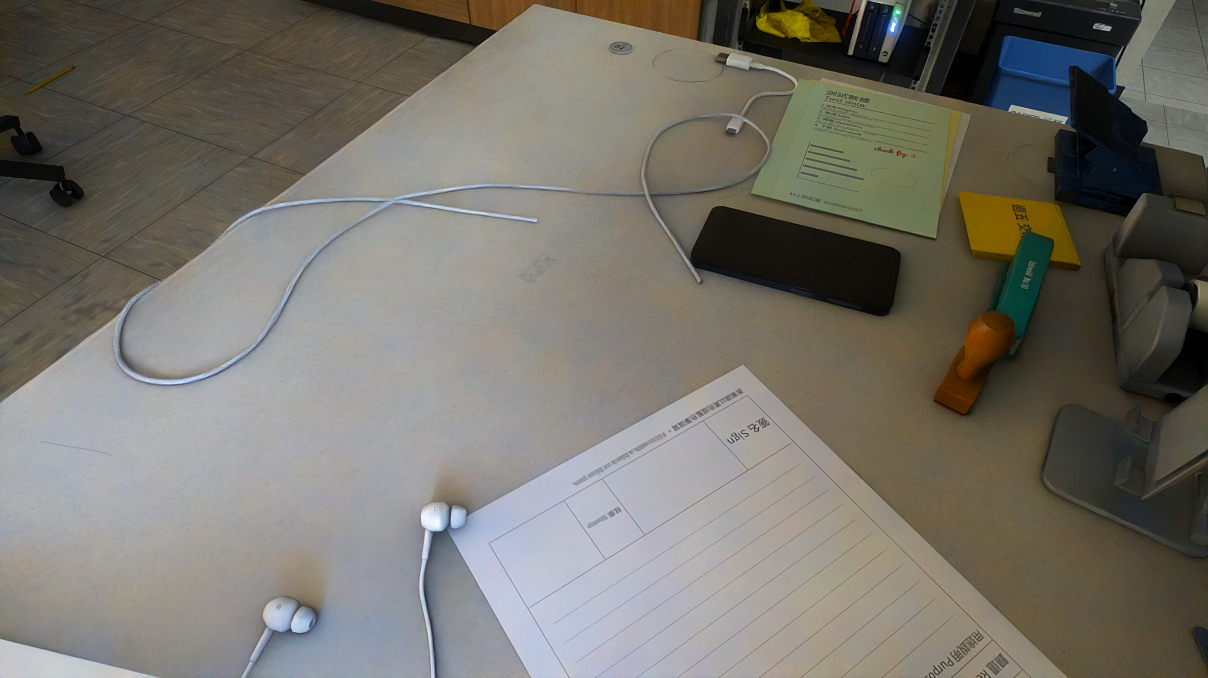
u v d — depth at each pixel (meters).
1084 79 0.610
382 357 0.465
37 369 1.394
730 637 0.348
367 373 0.456
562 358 0.469
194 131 1.979
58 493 0.392
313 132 1.991
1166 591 0.371
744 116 0.682
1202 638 0.352
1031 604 0.364
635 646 0.344
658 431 0.430
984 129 0.677
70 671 0.284
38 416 0.427
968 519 0.396
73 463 0.405
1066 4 1.835
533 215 0.570
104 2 2.523
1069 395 0.458
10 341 1.441
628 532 0.385
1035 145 0.661
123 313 0.481
